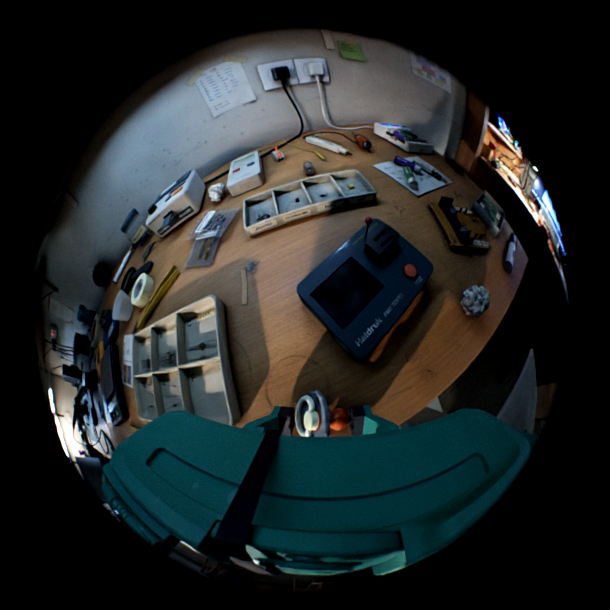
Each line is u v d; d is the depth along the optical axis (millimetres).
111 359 175
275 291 165
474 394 585
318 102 228
